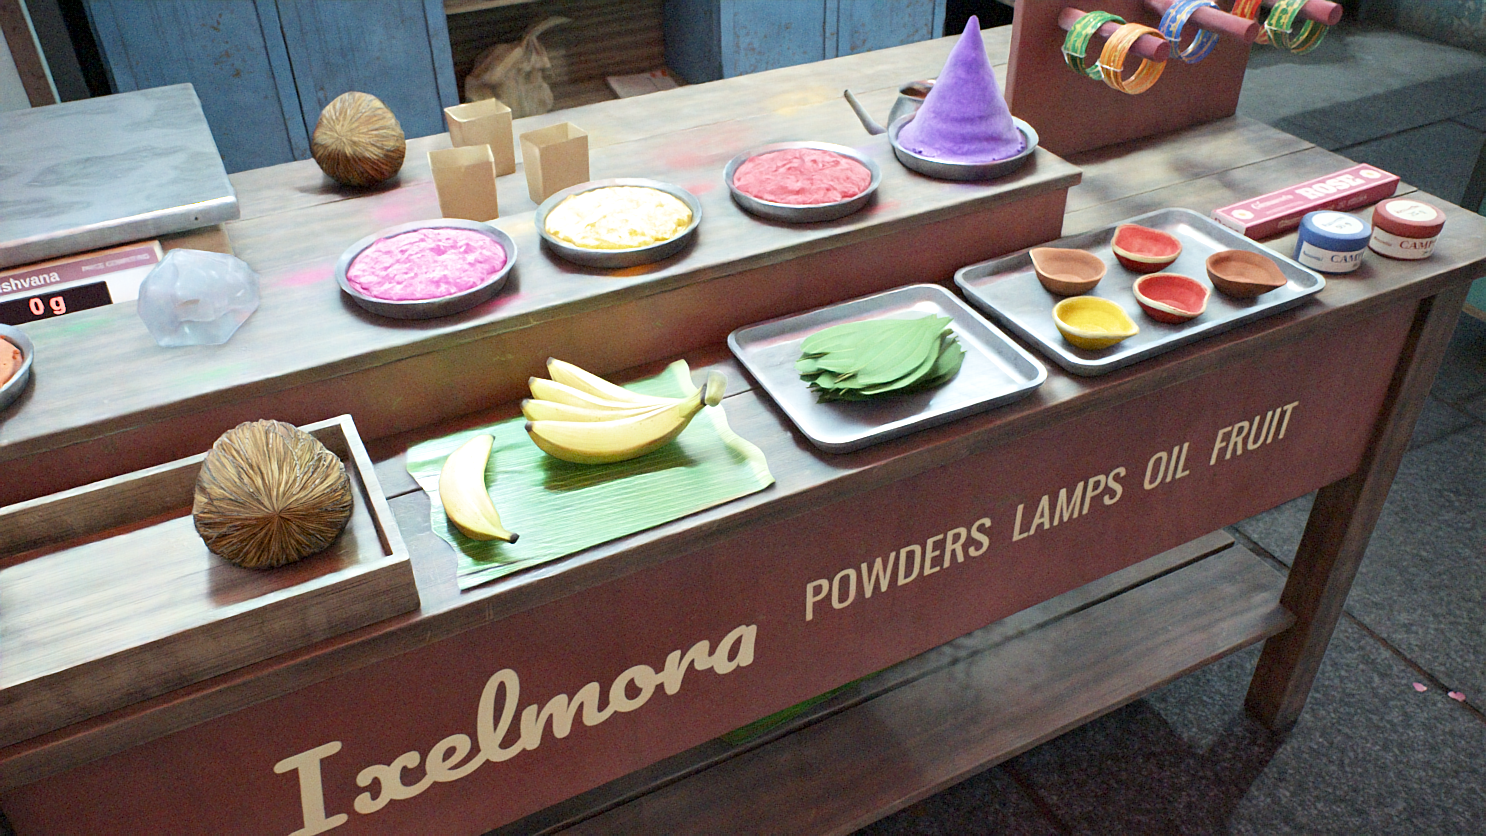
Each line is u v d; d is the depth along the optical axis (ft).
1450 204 4.122
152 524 2.789
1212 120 4.783
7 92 5.609
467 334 3.030
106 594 2.597
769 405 3.194
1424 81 11.902
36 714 2.283
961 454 3.109
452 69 9.625
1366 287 3.659
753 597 3.251
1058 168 3.747
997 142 3.677
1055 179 3.701
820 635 3.480
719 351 3.420
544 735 3.155
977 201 3.598
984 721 4.546
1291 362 3.871
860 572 3.411
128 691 2.352
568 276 3.221
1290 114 11.247
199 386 2.809
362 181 4.308
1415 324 4.087
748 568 3.179
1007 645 4.866
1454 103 11.381
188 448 2.865
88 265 3.256
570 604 2.945
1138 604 5.046
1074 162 4.468
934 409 3.140
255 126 9.101
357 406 3.016
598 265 3.244
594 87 11.248
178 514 2.818
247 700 2.459
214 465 2.517
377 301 2.986
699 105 5.018
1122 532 3.943
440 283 3.042
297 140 9.284
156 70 8.586
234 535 2.501
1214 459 3.963
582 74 11.377
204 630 2.358
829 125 4.812
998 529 3.611
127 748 2.385
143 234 3.296
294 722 2.737
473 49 10.772
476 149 4.074
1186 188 4.263
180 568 2.662
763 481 2.899
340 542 2.725
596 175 4.447
